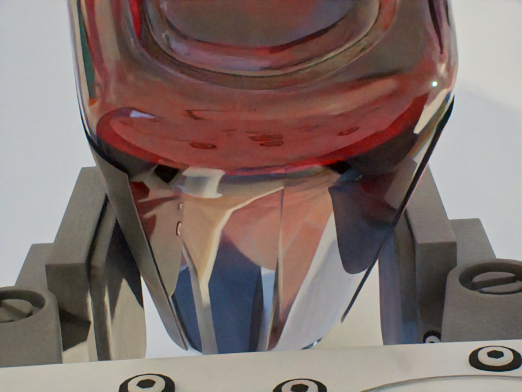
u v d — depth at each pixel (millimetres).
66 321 168
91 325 167
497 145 551
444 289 166
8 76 552
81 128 553
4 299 165
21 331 153
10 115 553
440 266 165
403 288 167
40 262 186
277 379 122
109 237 175
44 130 553
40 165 554
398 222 174
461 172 552
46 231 555
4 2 551
